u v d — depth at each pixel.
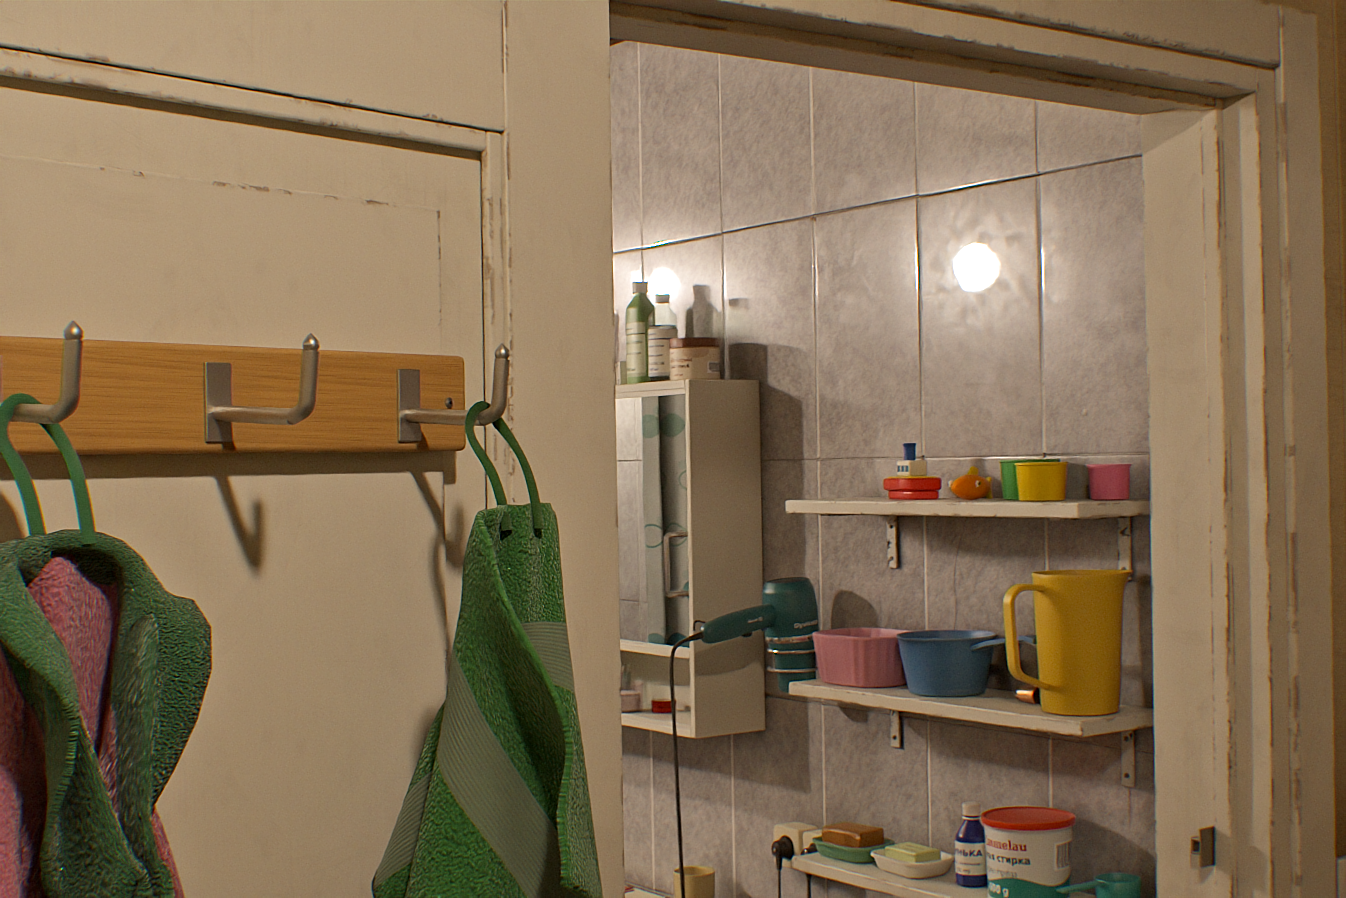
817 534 3.006
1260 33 1.788
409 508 1.132
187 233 1.009
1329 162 1.867
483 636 1.008
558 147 1.236
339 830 1.084
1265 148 1.807
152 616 0.853
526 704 1.018
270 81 1.051
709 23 1.464
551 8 1.233
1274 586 1.802
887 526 2.855
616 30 1.509
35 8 0.935
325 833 1.075
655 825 3.402
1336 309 1.868
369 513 1.107
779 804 3.096
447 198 1.175
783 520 3.079
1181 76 1.735
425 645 1.140
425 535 1.142
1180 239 1.883
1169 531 1.899
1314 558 1.821
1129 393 2.460
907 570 2.828
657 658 3.379
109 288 0.970
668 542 3.051
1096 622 2.359
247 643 1.035
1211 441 1.840
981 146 2.686
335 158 1.104
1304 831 1.805
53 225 0.945
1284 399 1.810
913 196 2.813
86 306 0.959
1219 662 1.833
